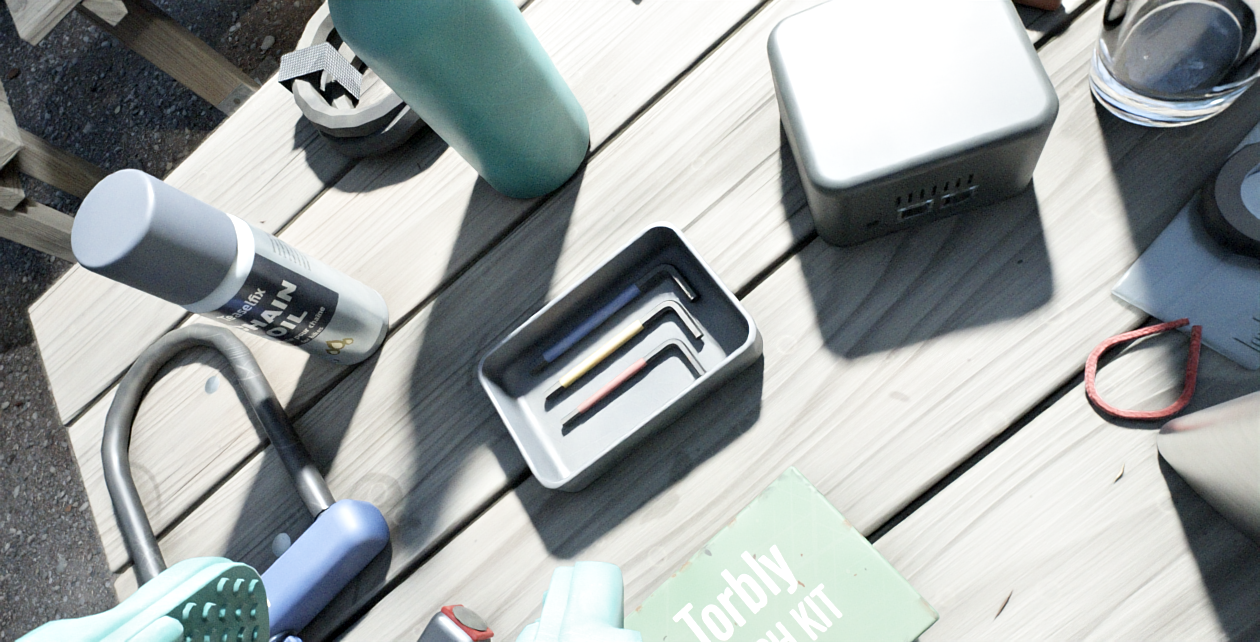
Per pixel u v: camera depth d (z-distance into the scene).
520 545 0.367
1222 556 0.268
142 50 1.475
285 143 0.513
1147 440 0.286
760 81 0.392
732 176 0.382
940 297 0.328
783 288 0.356
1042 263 0.317
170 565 0.444
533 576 0.360
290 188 0.499
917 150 0.289
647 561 0.342
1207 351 0.287
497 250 0.423
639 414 0.360
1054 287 0.313
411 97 0.330
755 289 0.362
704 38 0.413
